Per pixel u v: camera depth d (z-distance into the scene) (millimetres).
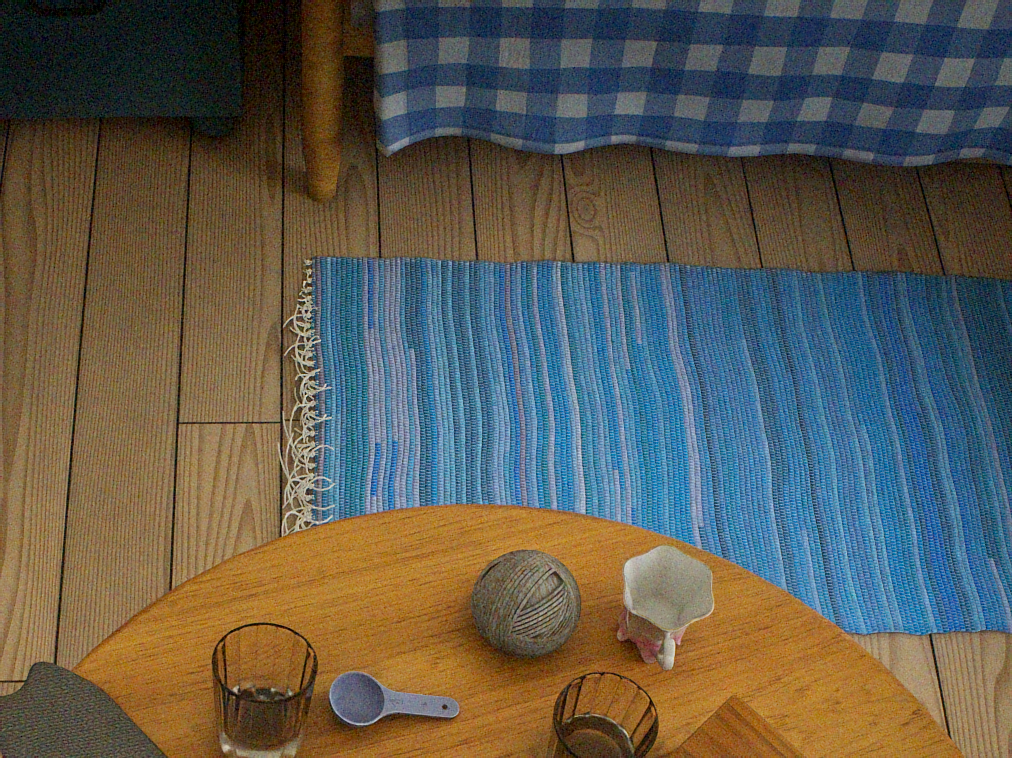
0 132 2288
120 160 2267
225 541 1997
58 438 2057
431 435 2064
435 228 2222
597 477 2042
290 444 2038
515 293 2168
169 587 1967
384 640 1106
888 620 1963
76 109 2191
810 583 1983
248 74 2348
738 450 2066
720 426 2081
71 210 2225
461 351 2123
